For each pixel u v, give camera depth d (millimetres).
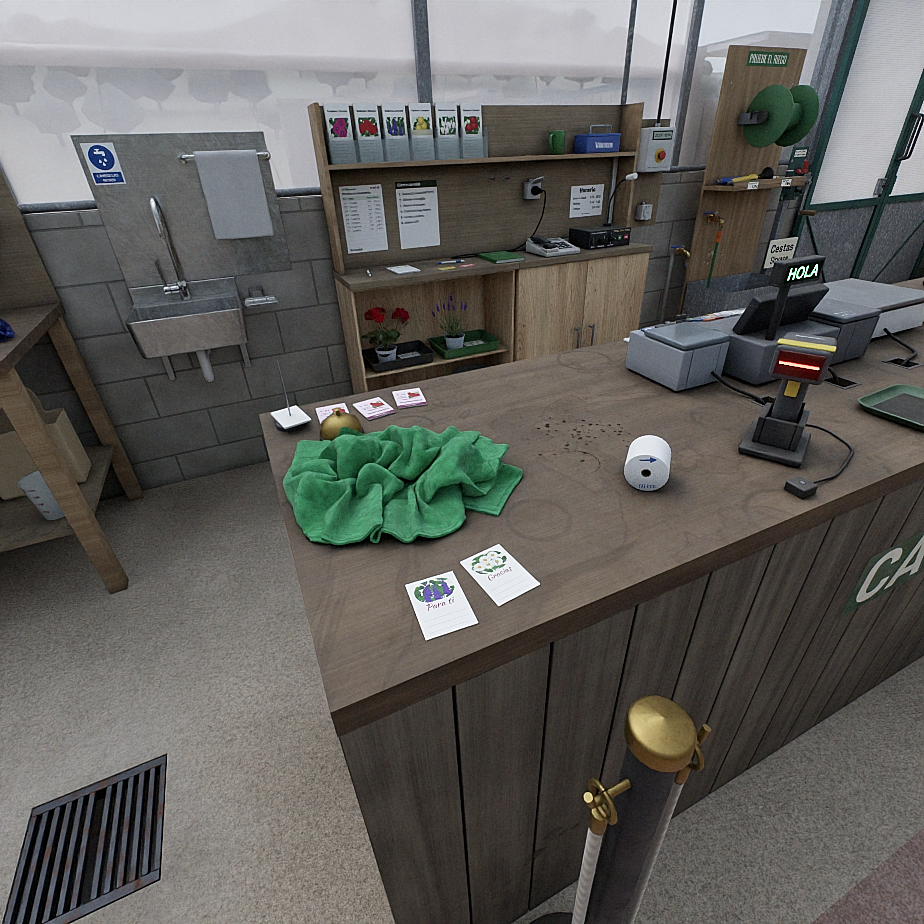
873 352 1177
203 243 2032
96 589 1842
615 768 834
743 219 2981
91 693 1478
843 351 1101
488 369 1169
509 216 2509
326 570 615
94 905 1052
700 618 702
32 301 1875
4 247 1773
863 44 2904
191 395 2286
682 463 794
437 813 641
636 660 678
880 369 1089
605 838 528
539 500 723
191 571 1907
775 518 671
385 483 732
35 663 1575
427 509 688
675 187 2865
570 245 2458
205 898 1056
